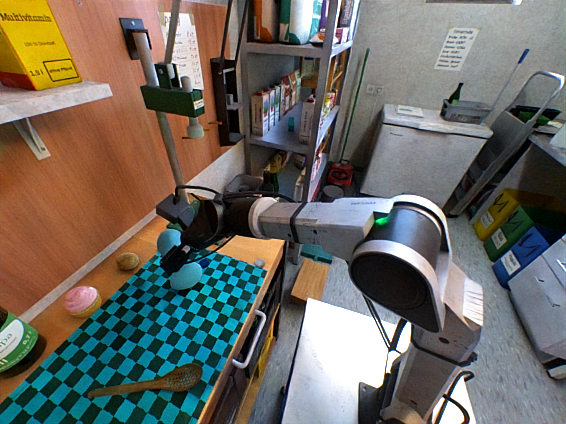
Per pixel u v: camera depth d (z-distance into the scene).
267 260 0.638
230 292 0.558
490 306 1.519
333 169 2.481
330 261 1.726
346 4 1.248
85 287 0.502
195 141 0.849
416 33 1.970
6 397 0.393
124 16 0.510
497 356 1.285
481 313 0.180
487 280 1.677
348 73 2.321
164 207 0.396
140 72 0.579
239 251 0.660
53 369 0.425
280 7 0.919
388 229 0.188
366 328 0.519
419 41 1.993
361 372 0.452
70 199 0.500
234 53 0.966
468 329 0.175
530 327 1.310
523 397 1.144
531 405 1.121
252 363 0.766
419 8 1.878
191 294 0.551
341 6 1.479
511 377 1.209
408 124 1.905
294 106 1.738
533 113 1.877
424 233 0.183
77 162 0.494
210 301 0.538
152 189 0.712
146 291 0.553
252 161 1.443
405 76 2.168
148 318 0.503
